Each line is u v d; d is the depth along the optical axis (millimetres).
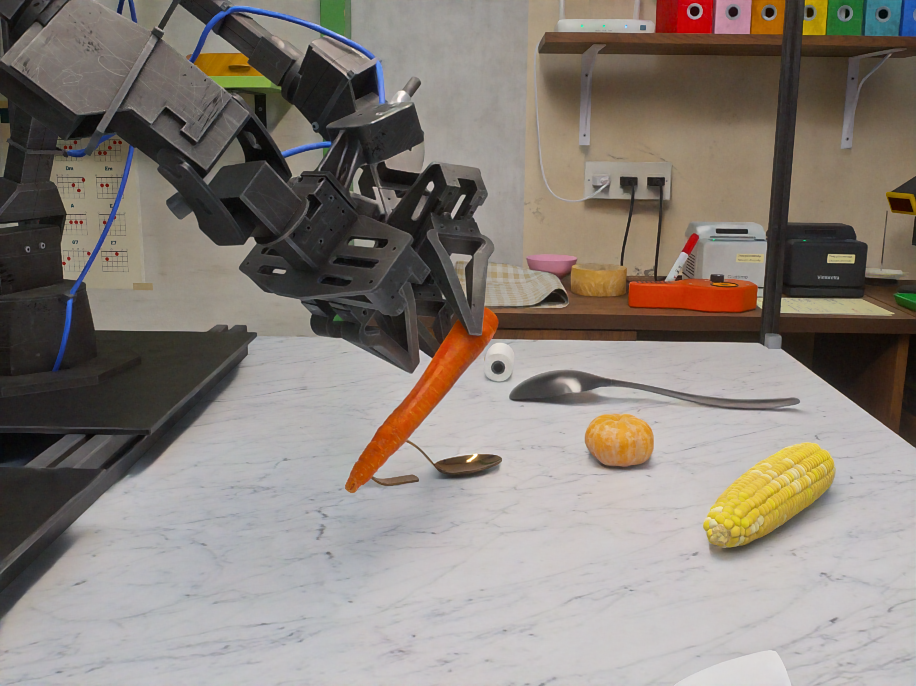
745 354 1264
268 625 564
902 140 2011
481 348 689
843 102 1998
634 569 641
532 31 1985
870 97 1994
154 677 508
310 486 784
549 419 972
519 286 1849
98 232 2101
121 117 509
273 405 1011
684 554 664
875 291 1877
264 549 665
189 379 930
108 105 491
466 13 1981
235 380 1109
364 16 1988
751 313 1635
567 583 620
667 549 672
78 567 634
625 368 1183
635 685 506
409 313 626
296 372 1148
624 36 1700
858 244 1766
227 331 1179
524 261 2090
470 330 674
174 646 539
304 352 1251
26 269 931
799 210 2049
